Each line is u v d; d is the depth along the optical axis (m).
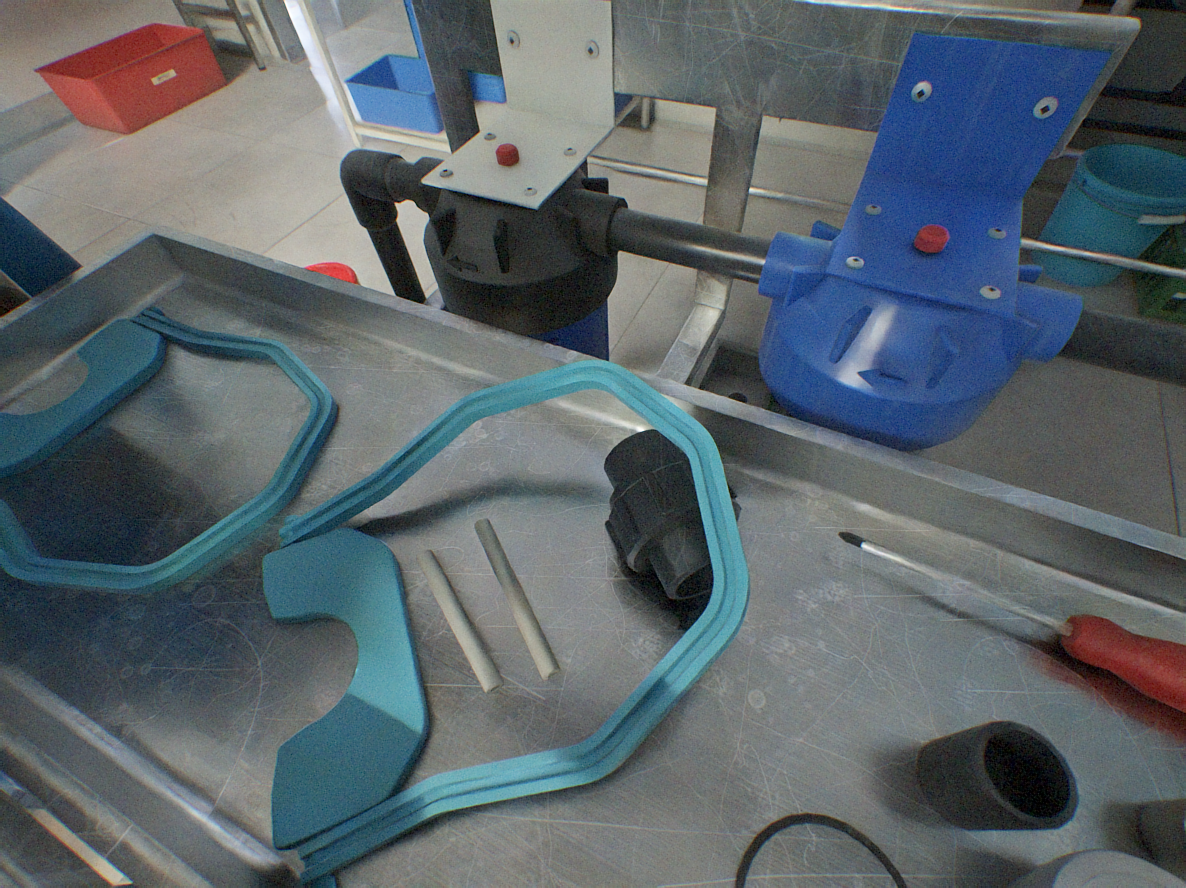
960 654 0.257
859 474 0.288
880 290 0.273
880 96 0.302
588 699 0.252
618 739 0.199
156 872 0.189
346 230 1.730
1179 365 0.261
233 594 0.291
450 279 0.364
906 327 0.269
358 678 0.254
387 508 0.318
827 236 0.318
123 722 0.256
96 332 0.417
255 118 2.250
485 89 1.992
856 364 0.283
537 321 0.376
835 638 0.263
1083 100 0.268
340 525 0.313
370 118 1.957
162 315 0.427
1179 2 0.998
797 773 0.232
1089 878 0.176
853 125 0.318
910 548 0.289
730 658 0.260
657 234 0.335
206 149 2.105
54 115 2.261
